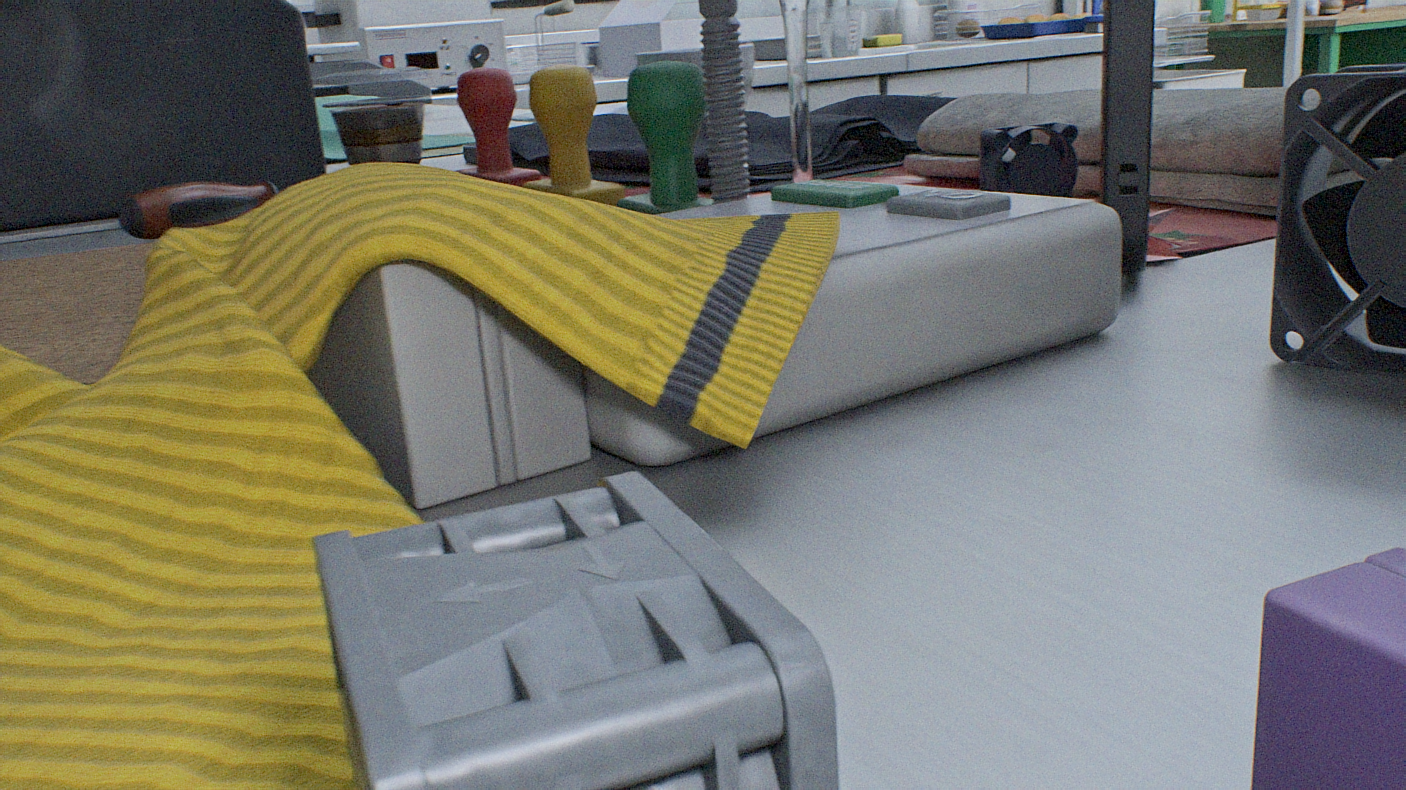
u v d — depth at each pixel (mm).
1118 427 227
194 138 659
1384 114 249
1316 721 96
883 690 145
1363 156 240
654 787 76
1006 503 197
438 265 194
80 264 493
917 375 252
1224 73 3372
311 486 191
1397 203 235
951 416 241
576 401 226
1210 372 256
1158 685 141
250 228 238
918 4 3480
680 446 220
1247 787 122
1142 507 191
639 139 771
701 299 211
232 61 660
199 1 645
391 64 2213
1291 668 97
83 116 631
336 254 201
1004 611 161
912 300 246
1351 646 92
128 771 131
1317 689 95
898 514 195
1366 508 184
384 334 205
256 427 197
